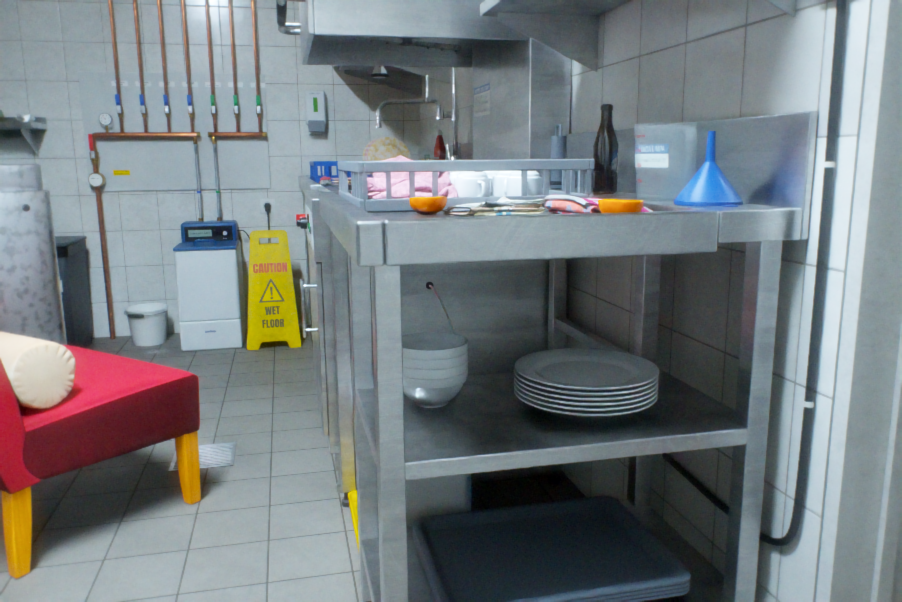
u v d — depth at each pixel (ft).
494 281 6.963
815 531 3.897
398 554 3.715
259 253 12.660
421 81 13.753
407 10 6.341
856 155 3.495
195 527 6.490
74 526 6.532
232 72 13.250
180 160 13.293
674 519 5.356
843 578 3.814
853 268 3.540
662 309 5.367
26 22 12.396
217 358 12.060
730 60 4.409
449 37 6.463
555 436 3.964
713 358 4.752
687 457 5.133
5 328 8.321
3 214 8.168
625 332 5.977
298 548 6.120
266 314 12.615
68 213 13.086
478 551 4.699
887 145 3.390
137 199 13.295
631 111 5.676
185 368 11.496
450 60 8.482
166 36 12.905
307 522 6.558
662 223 3.625
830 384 3.732
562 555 4.640
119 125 12.965
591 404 4.075
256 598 5.426
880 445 3.706
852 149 3.506
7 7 12.294
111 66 12.802
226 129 13.367
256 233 12.673
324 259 6.571
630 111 5.692
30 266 8.448
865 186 3.440
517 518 5.112
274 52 13.344
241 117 13.385
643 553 4.652
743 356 4.046
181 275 12.256
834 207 3.640
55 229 13.088
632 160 5.591
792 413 4.028
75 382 6.358
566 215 3.518
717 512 4.801
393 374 3.532
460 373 4.362
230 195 13.635
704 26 4.656
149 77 12.928
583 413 4.103
